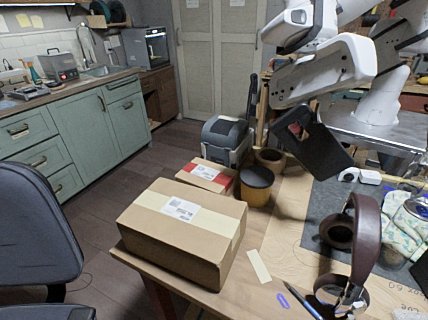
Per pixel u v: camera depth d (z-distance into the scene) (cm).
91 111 176.1
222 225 44.2
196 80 282.3
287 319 39.8
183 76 287.1
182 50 268.5
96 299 124.1
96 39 222.4
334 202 62.2
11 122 131.4
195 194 51.8
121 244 53.5
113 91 189.9
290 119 40.8
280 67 46.5
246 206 48.8
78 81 170.4
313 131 41.1
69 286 130.5
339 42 32.4
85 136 176.6
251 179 58.9
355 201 36.4
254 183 57.6
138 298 123.9
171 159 236.3
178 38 262.7
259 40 221.5
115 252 51.7
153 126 276.4
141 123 229.4
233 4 215.7
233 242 43.7
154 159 237.2
